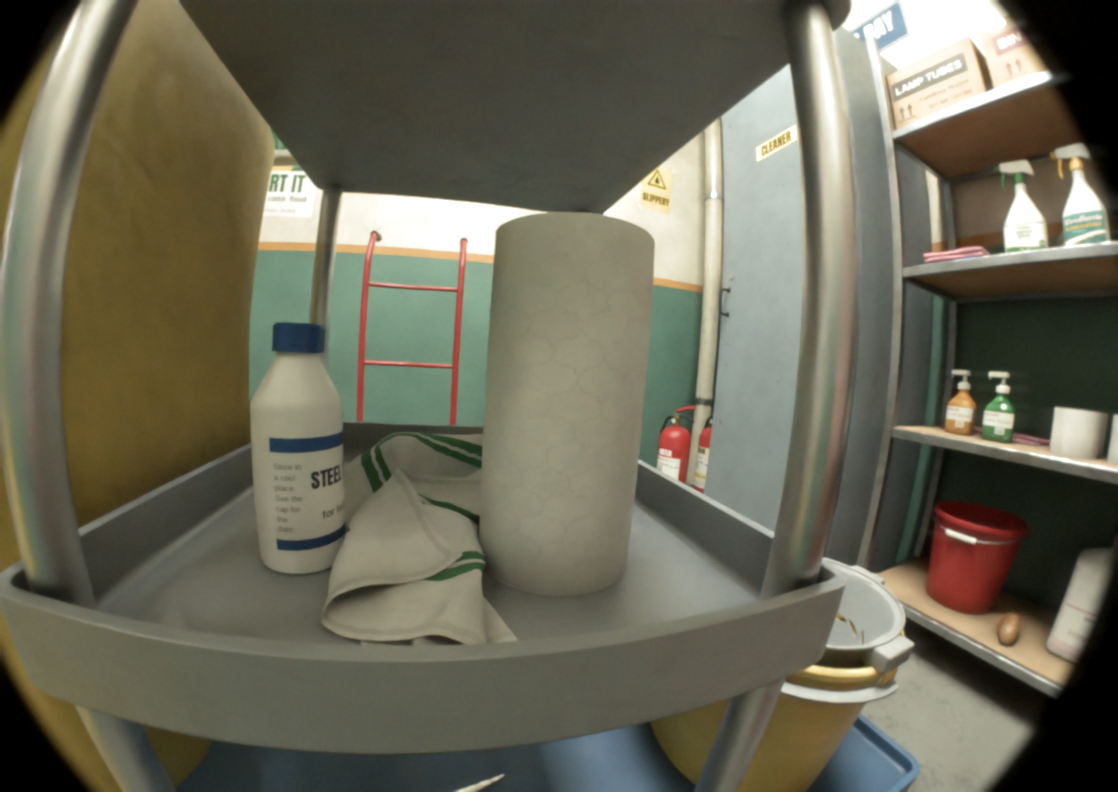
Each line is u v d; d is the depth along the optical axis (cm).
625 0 17.8
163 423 24.3
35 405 9.0
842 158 15.2
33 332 8.7
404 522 26.9
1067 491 55.6
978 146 65.7
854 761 35.8
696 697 14.5
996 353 78.3
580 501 22.5
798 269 107.7
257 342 167.7
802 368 17.5
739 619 14.5
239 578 19.9
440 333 188.2
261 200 37.4
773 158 114.2
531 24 20.5
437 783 37.3
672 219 210.8
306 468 21.5
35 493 8.9
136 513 17.9
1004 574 58.3
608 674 13.2
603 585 23.9
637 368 23.6
